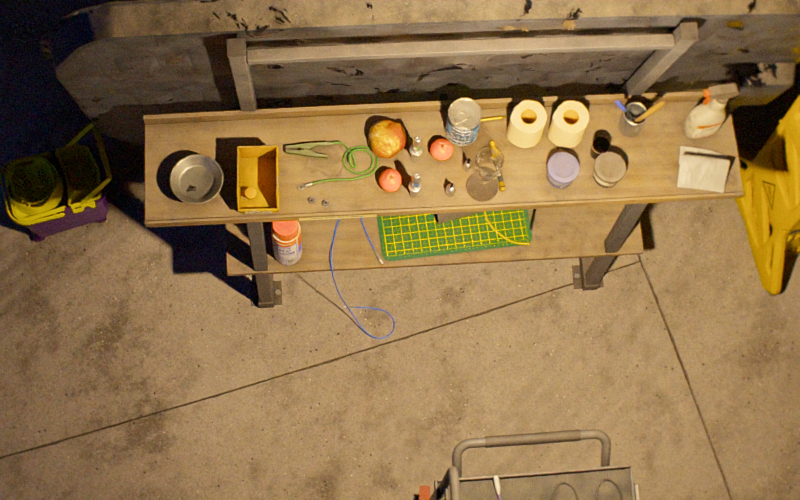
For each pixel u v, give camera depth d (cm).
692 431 416.5
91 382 422.2
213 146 357.9
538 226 401.2
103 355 425.4
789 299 432.1
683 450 414.3
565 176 348.1
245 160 356.2
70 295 432.5
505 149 357.8
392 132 352.8
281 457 414.0
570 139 352.5
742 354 425.5
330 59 309.4
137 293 432.8
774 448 414.1
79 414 418.4
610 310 431.1
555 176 348.0
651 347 426.5
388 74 348.7
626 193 353.4
